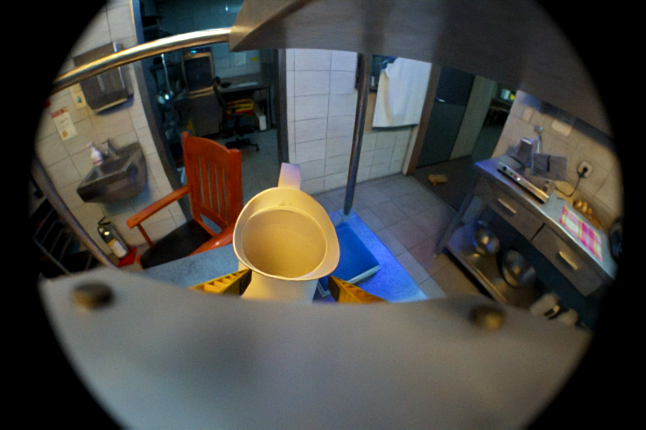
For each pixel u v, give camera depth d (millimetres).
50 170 695
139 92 869
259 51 3089
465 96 2305
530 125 1047
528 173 901
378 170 2386
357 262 467
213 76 2651
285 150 1685
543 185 740
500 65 61
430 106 1991
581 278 529
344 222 549
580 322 706
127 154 987
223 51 2794
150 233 1467
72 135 715
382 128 2015
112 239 1137
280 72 1260
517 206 852
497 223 1538
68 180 822
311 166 1915
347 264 467
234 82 3243
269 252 330
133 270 1261
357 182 2344
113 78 660
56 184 765
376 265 471
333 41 135
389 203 2104
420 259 1569
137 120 959
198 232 1035
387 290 444
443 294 1318
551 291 1067
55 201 192
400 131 2156
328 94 1536
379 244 549
